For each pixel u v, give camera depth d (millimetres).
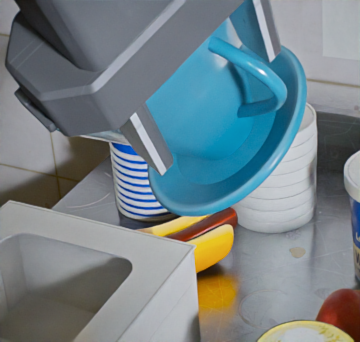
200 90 410
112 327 722
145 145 376
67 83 325
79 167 1342
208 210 452
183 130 427
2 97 1354
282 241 986
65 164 1353
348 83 1076
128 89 331
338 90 1086
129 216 1046
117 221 1045
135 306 741
